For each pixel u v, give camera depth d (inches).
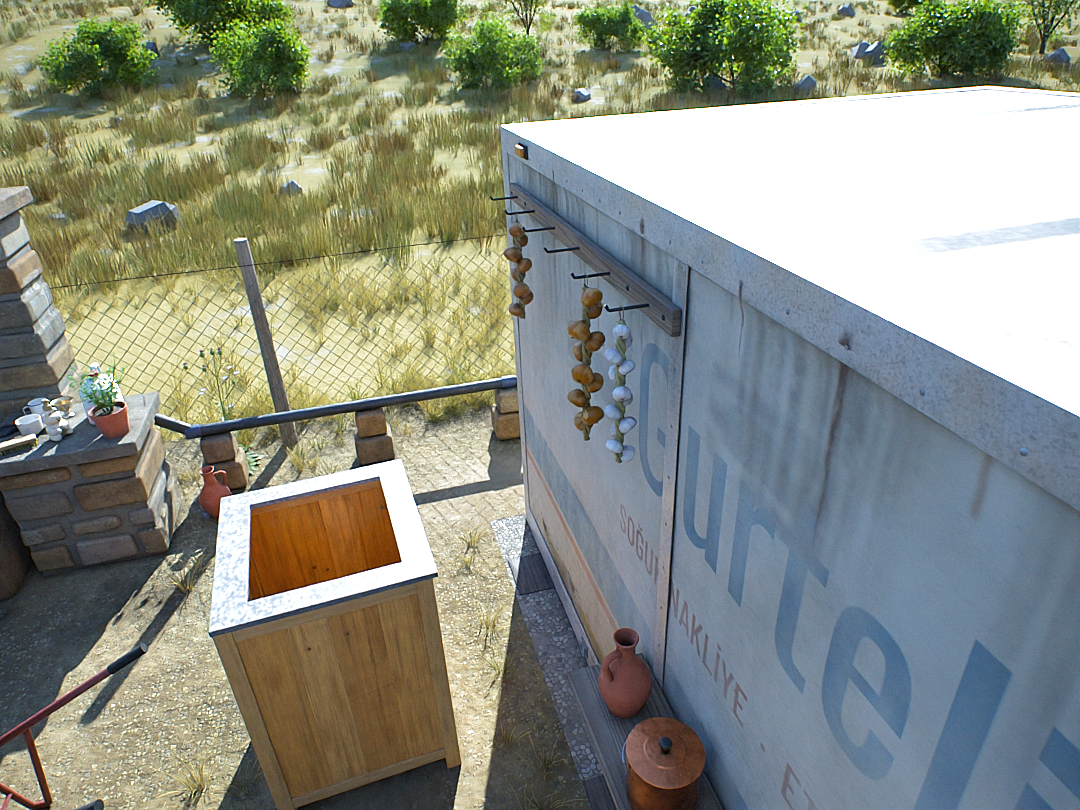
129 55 744.37
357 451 160.95
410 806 91.19
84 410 135.93
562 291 90.07
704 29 736.25
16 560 132.07
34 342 132.26
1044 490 27.51
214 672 112.02
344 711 84.67
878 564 38.16
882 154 72.86
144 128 586.06
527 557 132.70
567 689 106.21
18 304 128.62
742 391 49.51
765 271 43.42
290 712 81.87
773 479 47.40
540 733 99.77
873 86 739.81
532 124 106.32
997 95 115.04
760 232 48.25
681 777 60.87
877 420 36.36
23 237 132.70
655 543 71.94
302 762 86.13
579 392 73.59
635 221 62.09
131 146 523.75
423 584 79.64
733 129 93.35
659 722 65.75
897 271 40.50
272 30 704.70
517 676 108.71
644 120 105.92
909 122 92.65
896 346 33.58
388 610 79.95
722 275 48.69
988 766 32.74
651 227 58.96
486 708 103.85
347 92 694.17
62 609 126.13
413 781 94.22
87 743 101.55
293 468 164.04
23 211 380.93
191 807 92.35
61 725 104.45
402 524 86.63
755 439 48.86
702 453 57.38
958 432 30.78
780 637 49.82
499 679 108.36
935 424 32.49
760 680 53.93
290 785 87.21
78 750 100.59
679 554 66.10
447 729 91.91
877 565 38.26
